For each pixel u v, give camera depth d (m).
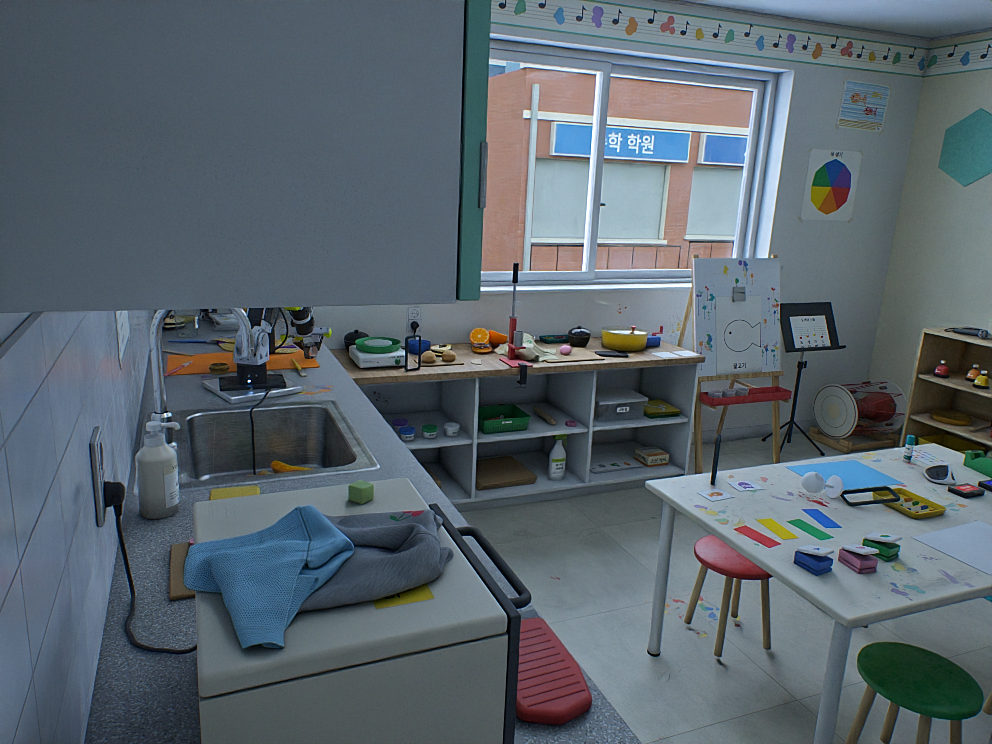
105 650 0.988
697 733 2.121
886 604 1.709
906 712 2.255
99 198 0.438
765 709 2.233
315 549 0.765
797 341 4.163
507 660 0.736
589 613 2.678
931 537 2.053
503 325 3.797
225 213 0.466
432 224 0.519
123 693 0.910
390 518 0.873
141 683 0.928
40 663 0.638
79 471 0.900
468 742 0.738
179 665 0.964
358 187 0.493
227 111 0.452
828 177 4.368
